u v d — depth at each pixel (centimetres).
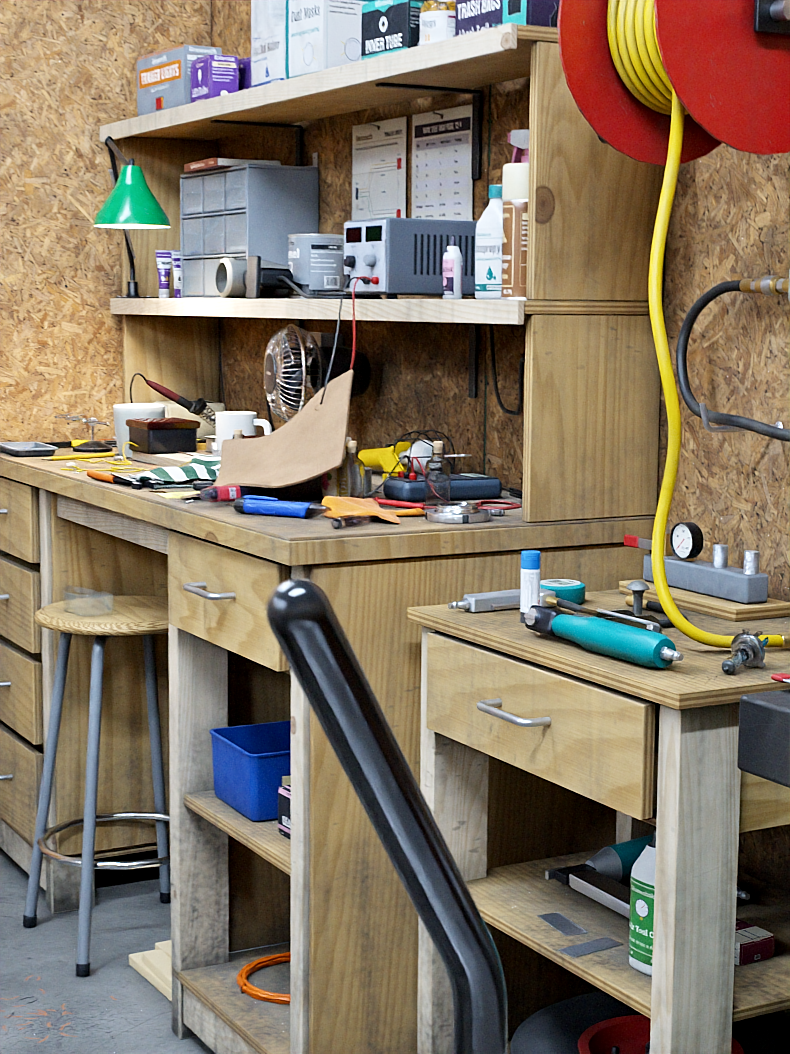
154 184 395.6
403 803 85.6
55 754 336.3
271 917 299.9
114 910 351.6
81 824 345.8
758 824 199.9
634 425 260.6
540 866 250.6
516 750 217.3
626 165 254.5
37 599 344.6
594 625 208.1
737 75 207.2
